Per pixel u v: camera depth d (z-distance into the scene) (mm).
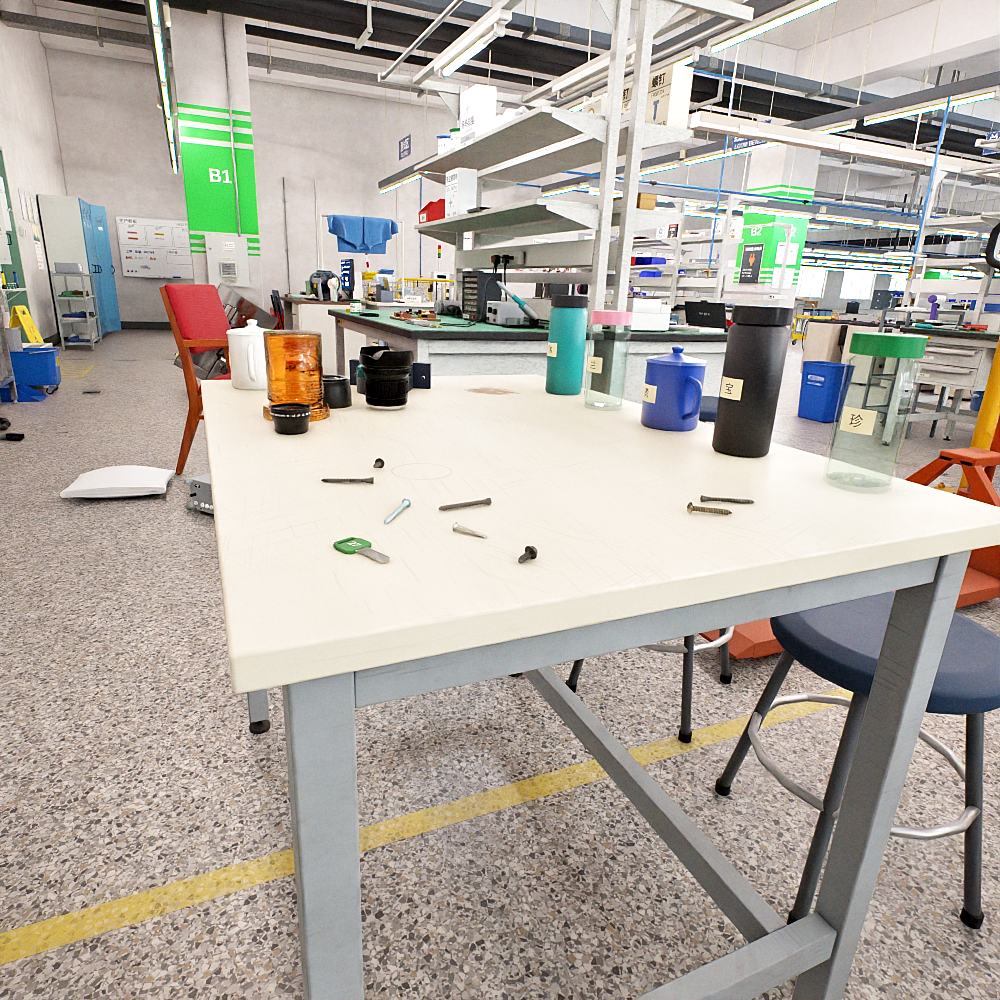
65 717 1408
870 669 896
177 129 10502
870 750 717
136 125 10274
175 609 1881
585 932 983
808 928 781
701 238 6895
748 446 777
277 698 1501
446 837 1142
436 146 12171
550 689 1244
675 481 671
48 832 1119
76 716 1413
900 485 691
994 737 1468
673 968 936
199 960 920
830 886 783
